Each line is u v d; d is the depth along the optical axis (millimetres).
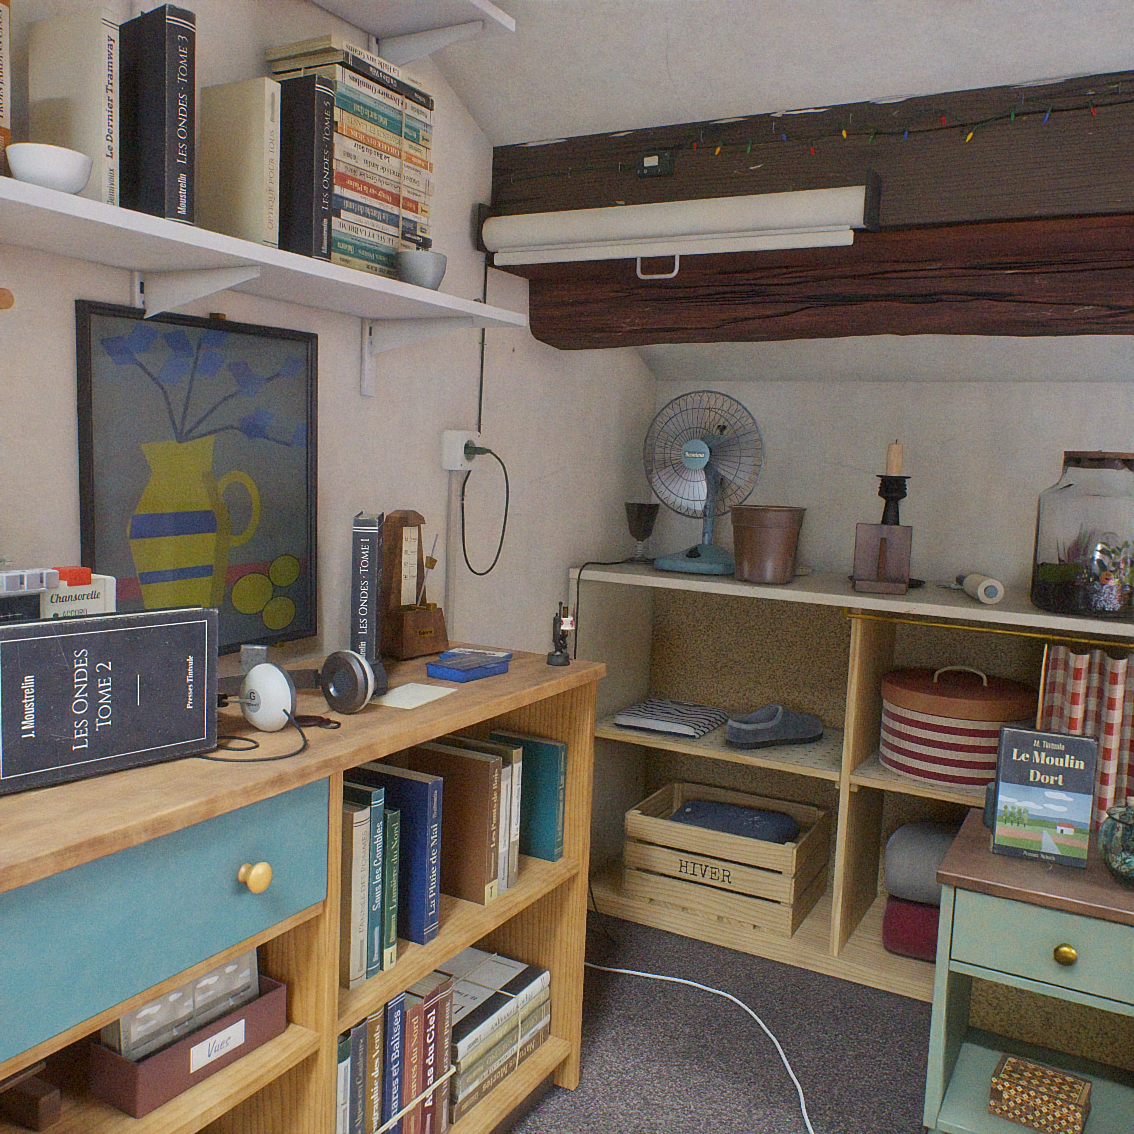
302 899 1125
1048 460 2278
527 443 2171
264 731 1210
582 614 2389
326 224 1335
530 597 2235
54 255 1218
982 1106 1617
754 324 1910
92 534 1274
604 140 1862
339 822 1171
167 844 959
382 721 1276
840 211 1609
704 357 2530
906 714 2142
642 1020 1987
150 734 1056
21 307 1188
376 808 1291
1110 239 1568
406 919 1413
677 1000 2066
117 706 1026
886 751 2204
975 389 2339
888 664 2398
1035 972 1497
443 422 1909
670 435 2363
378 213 1486
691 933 2337
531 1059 1694
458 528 1979
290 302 1528
